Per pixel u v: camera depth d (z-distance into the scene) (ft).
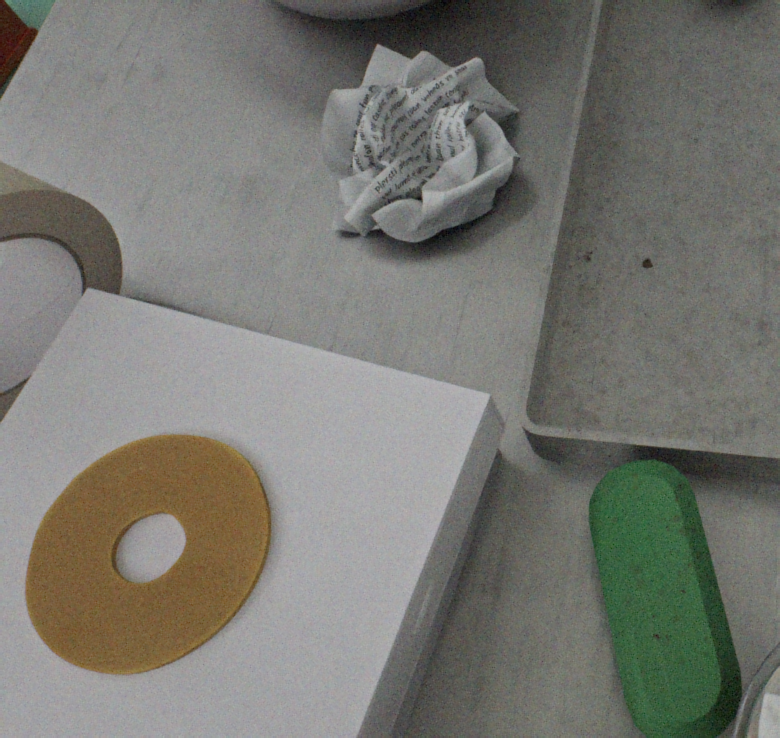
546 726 1.288
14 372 1.438
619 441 1.345
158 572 1.132
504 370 1.535
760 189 1.689
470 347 1.554
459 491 1.208
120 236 1.649
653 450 1.361
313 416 1.226
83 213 1.415
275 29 1.876
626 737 1.283
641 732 1.286
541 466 1.460
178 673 1.080
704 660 1.179
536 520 1.421
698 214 1.663
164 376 1.251
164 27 1.877
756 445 1.465
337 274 1.616
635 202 1.674
